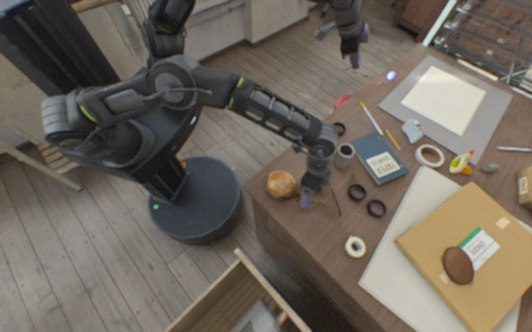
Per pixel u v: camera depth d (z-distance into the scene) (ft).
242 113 1.506
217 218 4.378
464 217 2.269
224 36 7.937
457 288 1.929
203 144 6.248
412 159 2.738
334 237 2.205
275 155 6.197
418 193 2.476
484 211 2.315
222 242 4.952
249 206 5.408
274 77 7.855
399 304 1.921
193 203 4.510
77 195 5.311
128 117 1.532
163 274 4.571
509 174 2.705
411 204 2.404
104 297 4.316
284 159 2.635
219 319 2.722
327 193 2.443
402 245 2.094
